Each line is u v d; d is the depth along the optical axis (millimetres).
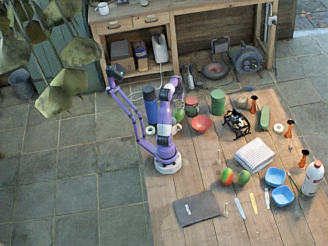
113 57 3592
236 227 1793
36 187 3060
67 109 241
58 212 2874
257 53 3571
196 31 3928
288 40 4128
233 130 2131
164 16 3180
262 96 2397
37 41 267
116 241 2666
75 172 3136
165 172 2040
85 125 3505
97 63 3567
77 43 243
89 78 3652
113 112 3589
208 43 4057
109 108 3633
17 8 271
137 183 3004
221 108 2270
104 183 3032
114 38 3838
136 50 3764
